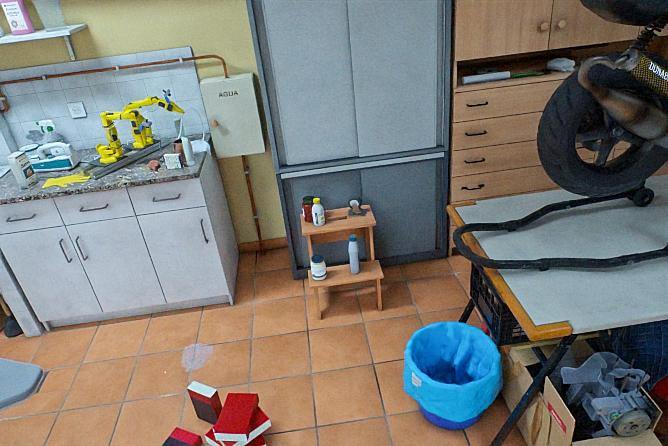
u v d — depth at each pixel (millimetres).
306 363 2414
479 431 1994
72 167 2593
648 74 1321
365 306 2741
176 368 2471
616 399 1518
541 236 1835
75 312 2754
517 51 2451
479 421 2035
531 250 1765
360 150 2641
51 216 2448
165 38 2630
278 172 2649
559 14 2382
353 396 2211
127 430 2170
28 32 2394
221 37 2659
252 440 2013
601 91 1352
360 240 2953
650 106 1375
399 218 2883
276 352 2499
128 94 2745
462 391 1817
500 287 1610
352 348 2471
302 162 2660
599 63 1315
